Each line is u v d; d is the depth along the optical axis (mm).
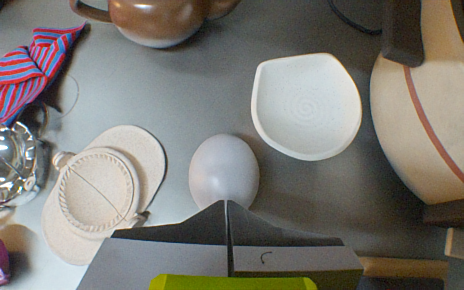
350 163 303
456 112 173
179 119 315
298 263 79
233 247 85
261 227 106
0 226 277
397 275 257
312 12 360
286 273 76
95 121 314
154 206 288
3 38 349
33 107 318
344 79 300
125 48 341
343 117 297
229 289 54
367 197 293
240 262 79
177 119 315
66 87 326
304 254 83
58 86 326
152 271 73
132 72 331
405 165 250
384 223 285
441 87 180
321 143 287
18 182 264
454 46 162
